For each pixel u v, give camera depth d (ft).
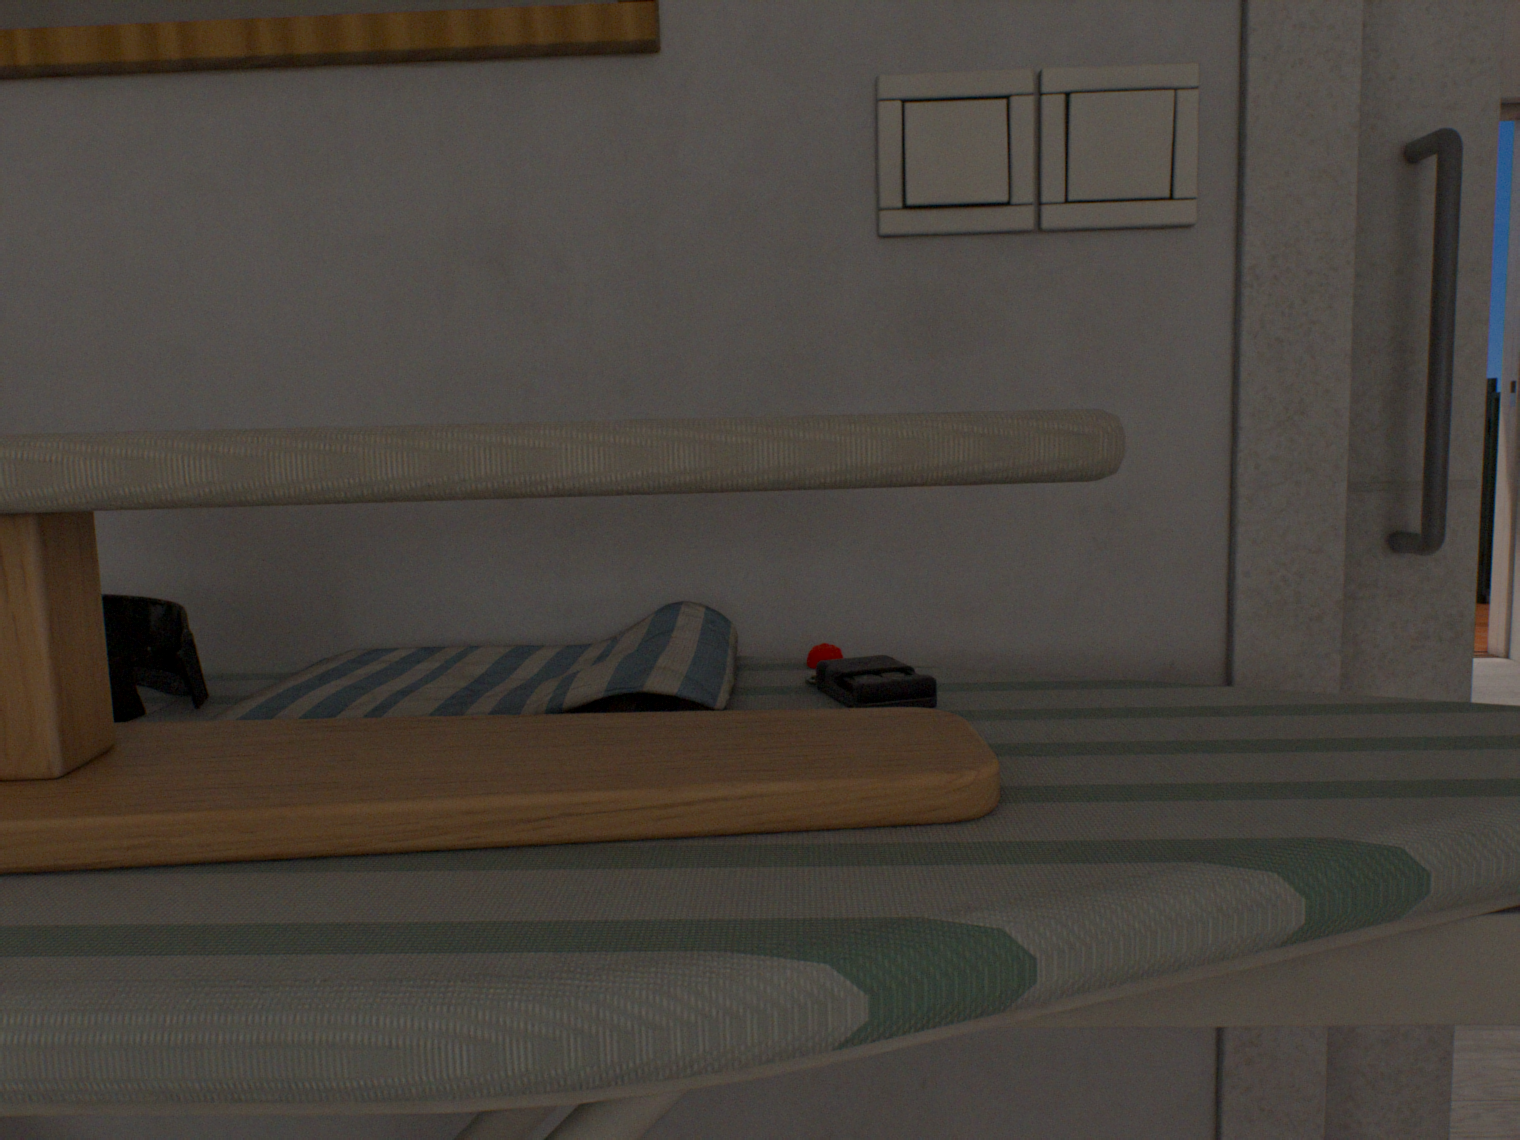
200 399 2.152
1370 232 2.140
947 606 2.148
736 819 1.100
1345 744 1.356
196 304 2.131
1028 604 2.142
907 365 2.097
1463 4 2.086
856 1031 0.872
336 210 2.100
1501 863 1.098
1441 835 1.086
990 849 1.057
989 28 2.020
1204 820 1.117
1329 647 2.099
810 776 1.116
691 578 2.159
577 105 2.062
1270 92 1.985
